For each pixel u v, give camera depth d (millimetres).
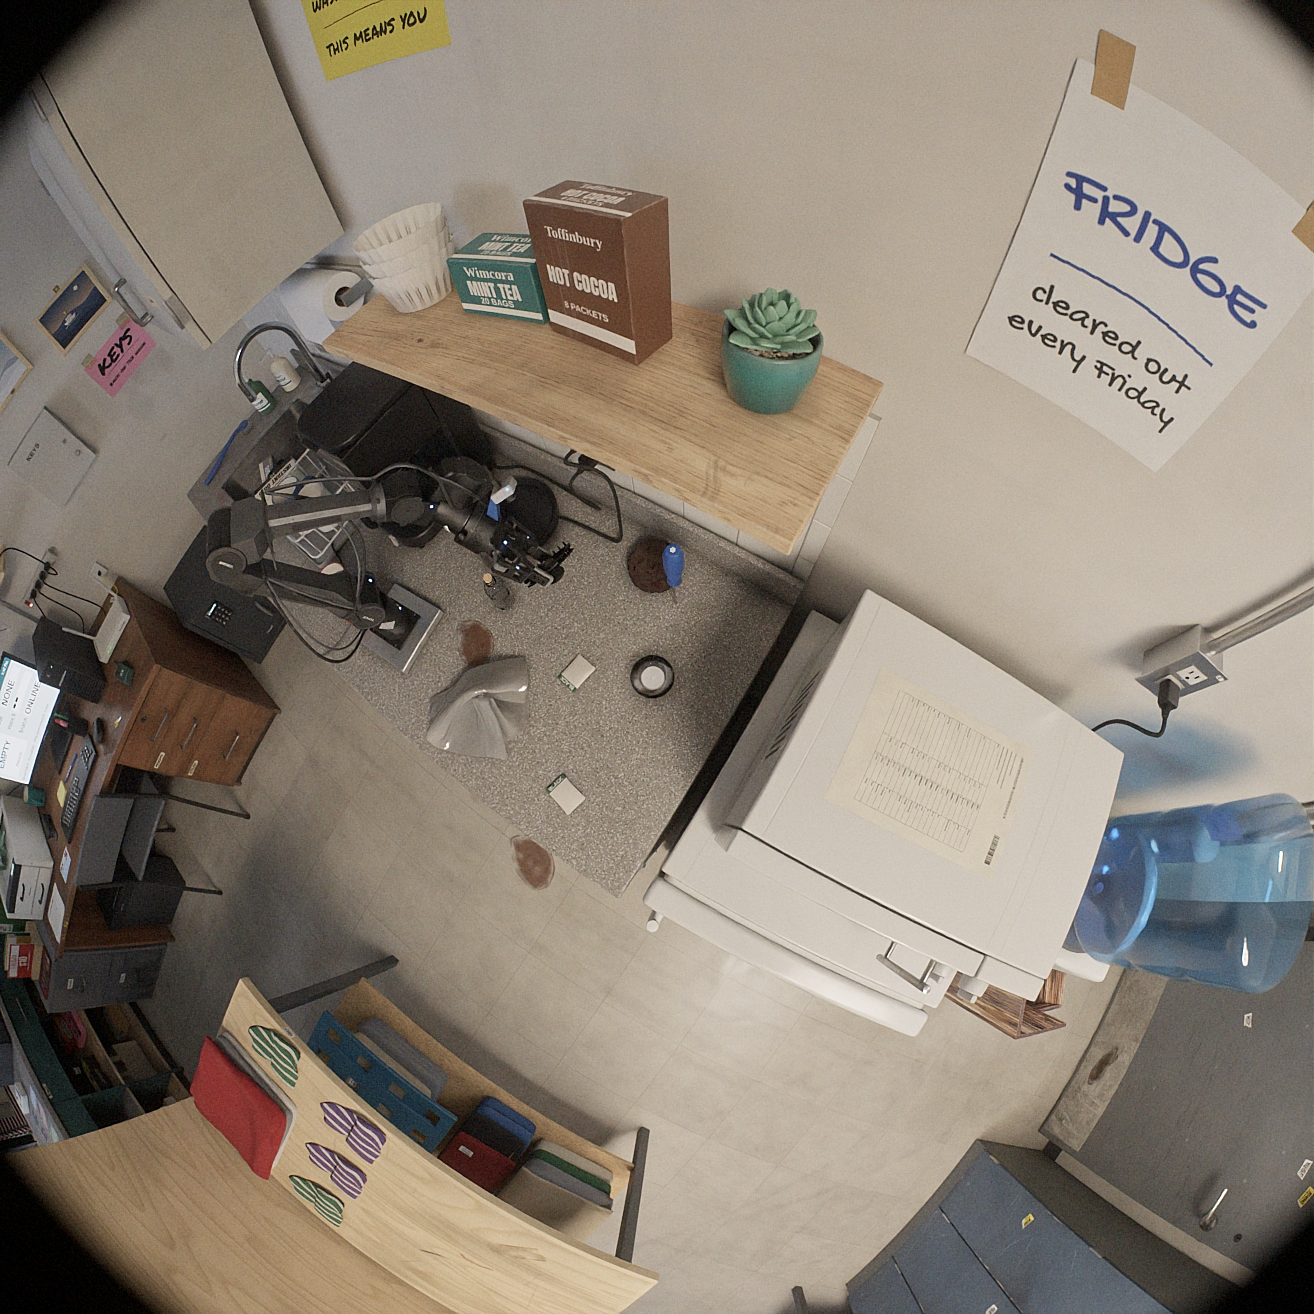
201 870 1456
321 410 663
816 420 394
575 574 914
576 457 918
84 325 613
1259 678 348
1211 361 199
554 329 437
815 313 338
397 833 1580
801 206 319
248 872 1479
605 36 219
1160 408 263
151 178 209
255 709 1563
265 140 318
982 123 181
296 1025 1258
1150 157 123
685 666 852
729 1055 1317
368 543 951
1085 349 277
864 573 742
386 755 1681
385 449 709
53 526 808
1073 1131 909
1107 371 277
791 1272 890
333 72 266
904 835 490
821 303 400
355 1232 452
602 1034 1347
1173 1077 707
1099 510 388
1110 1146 712
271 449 1154
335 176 460
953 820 493
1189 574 352
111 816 891
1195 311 183
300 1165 517
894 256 318
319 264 700
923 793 505
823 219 321
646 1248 969
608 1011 1379
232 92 212
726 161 308
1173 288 184
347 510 564
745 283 423
